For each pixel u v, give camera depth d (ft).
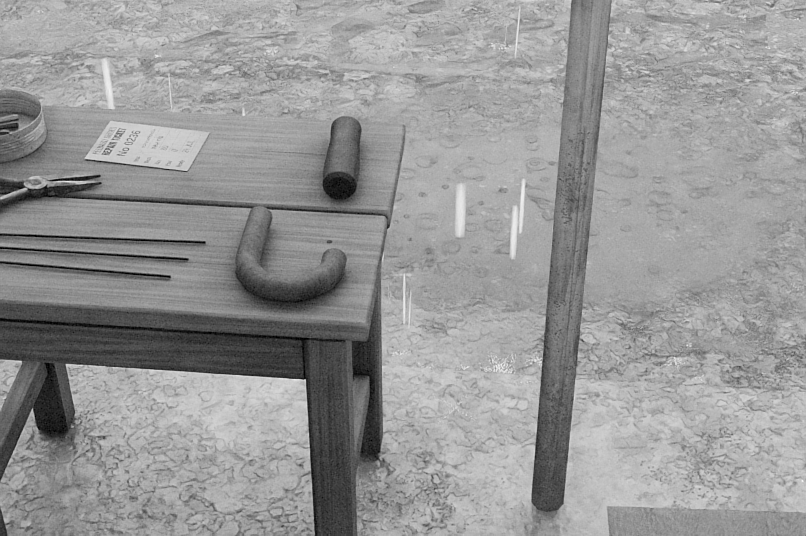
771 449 5.378
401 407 5.563
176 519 5.101
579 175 4.218
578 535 5.040
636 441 5.413
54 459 5.339
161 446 5.394
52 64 7.793
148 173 4.417
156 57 7.891
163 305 3.904
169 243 4.130
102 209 4.266
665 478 5.259
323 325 3.858
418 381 5.683
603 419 5.509
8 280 3.993
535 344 5.918
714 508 5.141
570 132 4.137
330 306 3.900
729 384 5.731
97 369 5.741
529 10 8.326
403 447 5.389
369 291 3.952
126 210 4.262
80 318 3.930
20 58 7.849
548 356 4.690
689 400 5.593
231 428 5.471
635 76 7.700
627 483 5.240
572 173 4.219
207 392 5.632
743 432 5.451
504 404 5.576
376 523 5.086
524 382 5.678
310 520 5.097
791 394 5.620
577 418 5.513
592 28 3.914
